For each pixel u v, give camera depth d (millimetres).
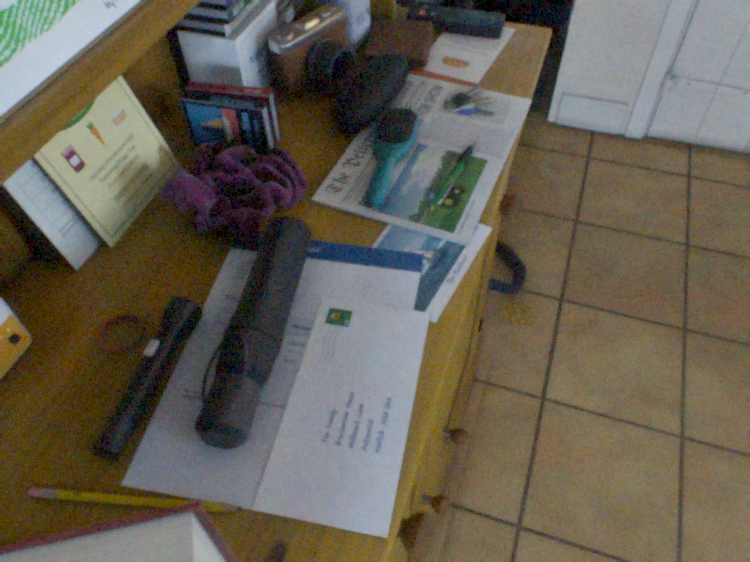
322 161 775
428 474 1039
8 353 572
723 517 1417
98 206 669
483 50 936
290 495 501
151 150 733
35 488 504
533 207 2084
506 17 2484
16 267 658
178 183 657
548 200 2105
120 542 242
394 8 976
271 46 811
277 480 509
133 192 710
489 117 821
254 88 757
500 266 1917
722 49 2001
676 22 1969
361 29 936
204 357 590
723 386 1635
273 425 543
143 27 432
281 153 735
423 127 809
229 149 725
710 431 1554
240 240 680
